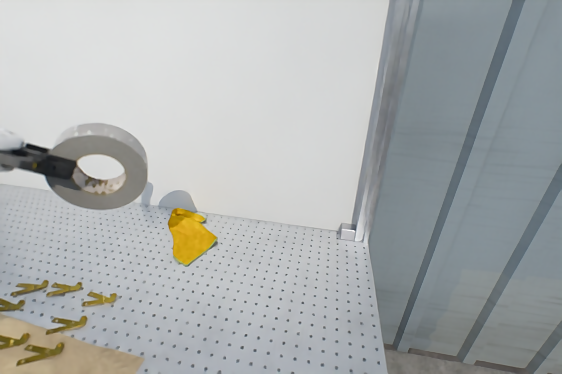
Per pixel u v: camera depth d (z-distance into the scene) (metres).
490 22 0.730
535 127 0.820
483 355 1.275
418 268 1.125
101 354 0.482
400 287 1.186
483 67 0.777
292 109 0.702
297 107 0.697
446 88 0.818
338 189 0.775
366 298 0.611
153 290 0.615
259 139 0.756
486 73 0.782
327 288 0.635
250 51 0.660
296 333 0.531
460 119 0.849
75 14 0.704
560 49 0.727
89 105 0.816
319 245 0.775
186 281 0.642
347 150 0.721
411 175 0.957
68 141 0.394
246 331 0.532
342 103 0.671
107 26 0.701
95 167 0.918
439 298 1.174
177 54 0.698
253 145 0.768
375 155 0.671
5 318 0.539
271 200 0.836
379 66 0.619
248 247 0.759
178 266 0.685
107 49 0.728
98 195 0.457
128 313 0.559
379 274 1.175
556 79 0.758
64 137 0.400
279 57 0.653
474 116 0.833
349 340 0.521
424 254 1.090
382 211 1.040
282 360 0.484
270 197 0.832
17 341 0.493
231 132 0.764
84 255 0.709
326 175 0.764
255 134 0.752
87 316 0.550
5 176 1.027
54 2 0.701
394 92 0.601
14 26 0.752
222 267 0.687
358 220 0.761
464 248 1.045
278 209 0.845
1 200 0.942
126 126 0.823
